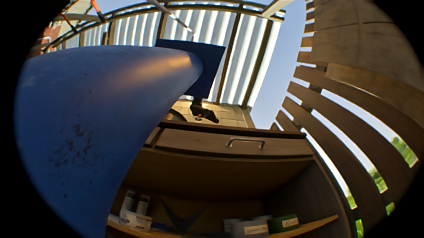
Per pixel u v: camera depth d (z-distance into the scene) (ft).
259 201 2.178
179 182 1.588
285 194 1.598
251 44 5.296
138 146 0.265
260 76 6.607
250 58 5.924
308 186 1.228
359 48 0.445
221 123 5.512
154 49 0.418
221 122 5.590
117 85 0.183
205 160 1.239
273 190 1.904
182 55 0.691
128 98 0.211
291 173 1.515
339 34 0.599
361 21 0.250
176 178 1.509
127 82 0.211
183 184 1.628
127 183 1.883
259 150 1.369
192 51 1.191
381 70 0.315
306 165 1.420
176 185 1.669
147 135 0.320
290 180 1.656
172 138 1.355
